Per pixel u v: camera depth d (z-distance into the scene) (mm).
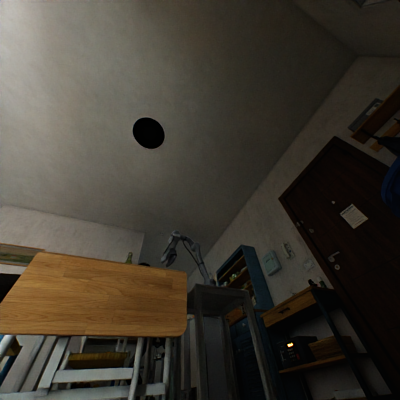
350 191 1822
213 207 3611
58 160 2718
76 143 2571
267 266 2501
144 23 1829
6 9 1699
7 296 732
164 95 2261
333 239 1852
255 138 2724
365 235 1606
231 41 1971
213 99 2332
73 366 1336
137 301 912
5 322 679
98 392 713
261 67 2146
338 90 2272
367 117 1675
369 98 1890
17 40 1841
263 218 2971
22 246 2804
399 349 1250
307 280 1994
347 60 2164
